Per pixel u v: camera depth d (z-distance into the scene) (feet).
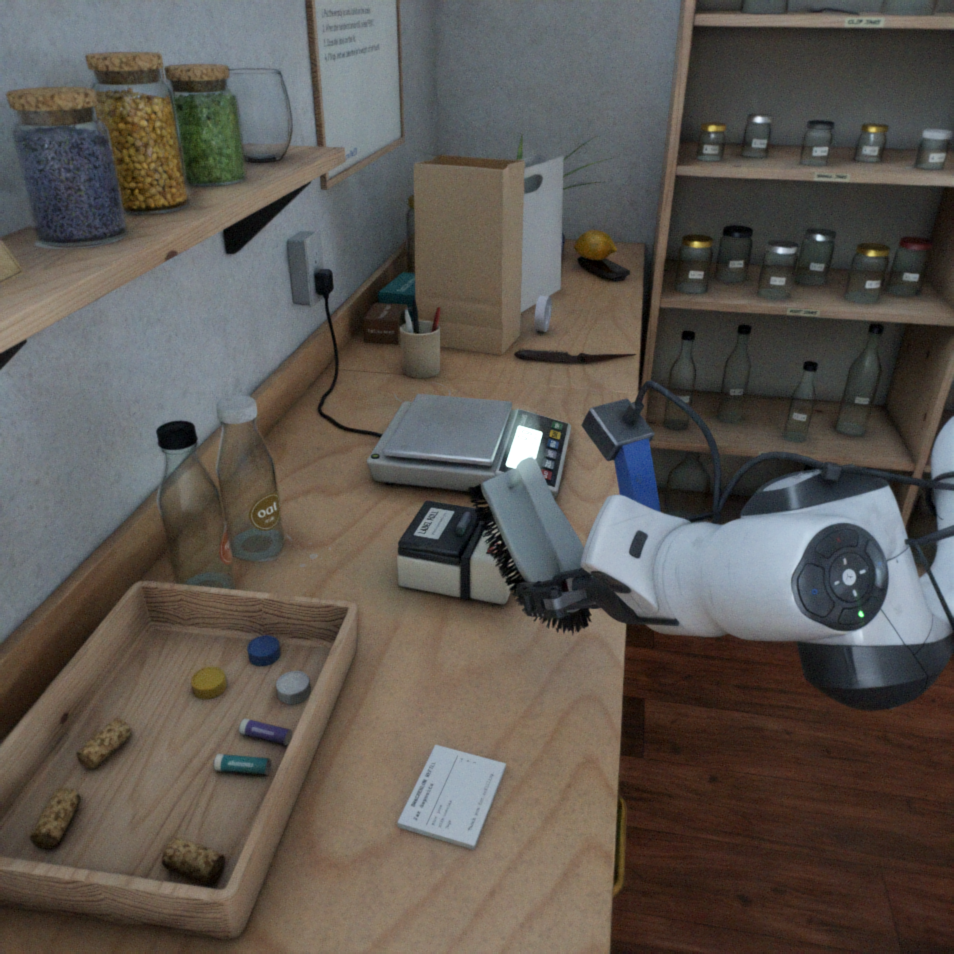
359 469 4.084
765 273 6.893
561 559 2.628
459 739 2.622
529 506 2.757
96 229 2.402
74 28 2.728
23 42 2.513
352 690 2.802
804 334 7.871
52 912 2.104
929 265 7.215
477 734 2.640
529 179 6.128
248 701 2.716
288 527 3.644
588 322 5.896
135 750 2.540
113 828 2.304
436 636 3.037
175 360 3.549
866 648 1.976
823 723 6.613
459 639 3.024
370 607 3.177
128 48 3.019
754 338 7.977
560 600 2.370
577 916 2.124
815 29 6.667
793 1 6.603
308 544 3.533
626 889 5.386
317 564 3.411
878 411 7.942
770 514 1.992
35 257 2.299
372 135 5.755
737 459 8.628
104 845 2.259
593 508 3.789
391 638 3.026
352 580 3.321
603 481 3.997
